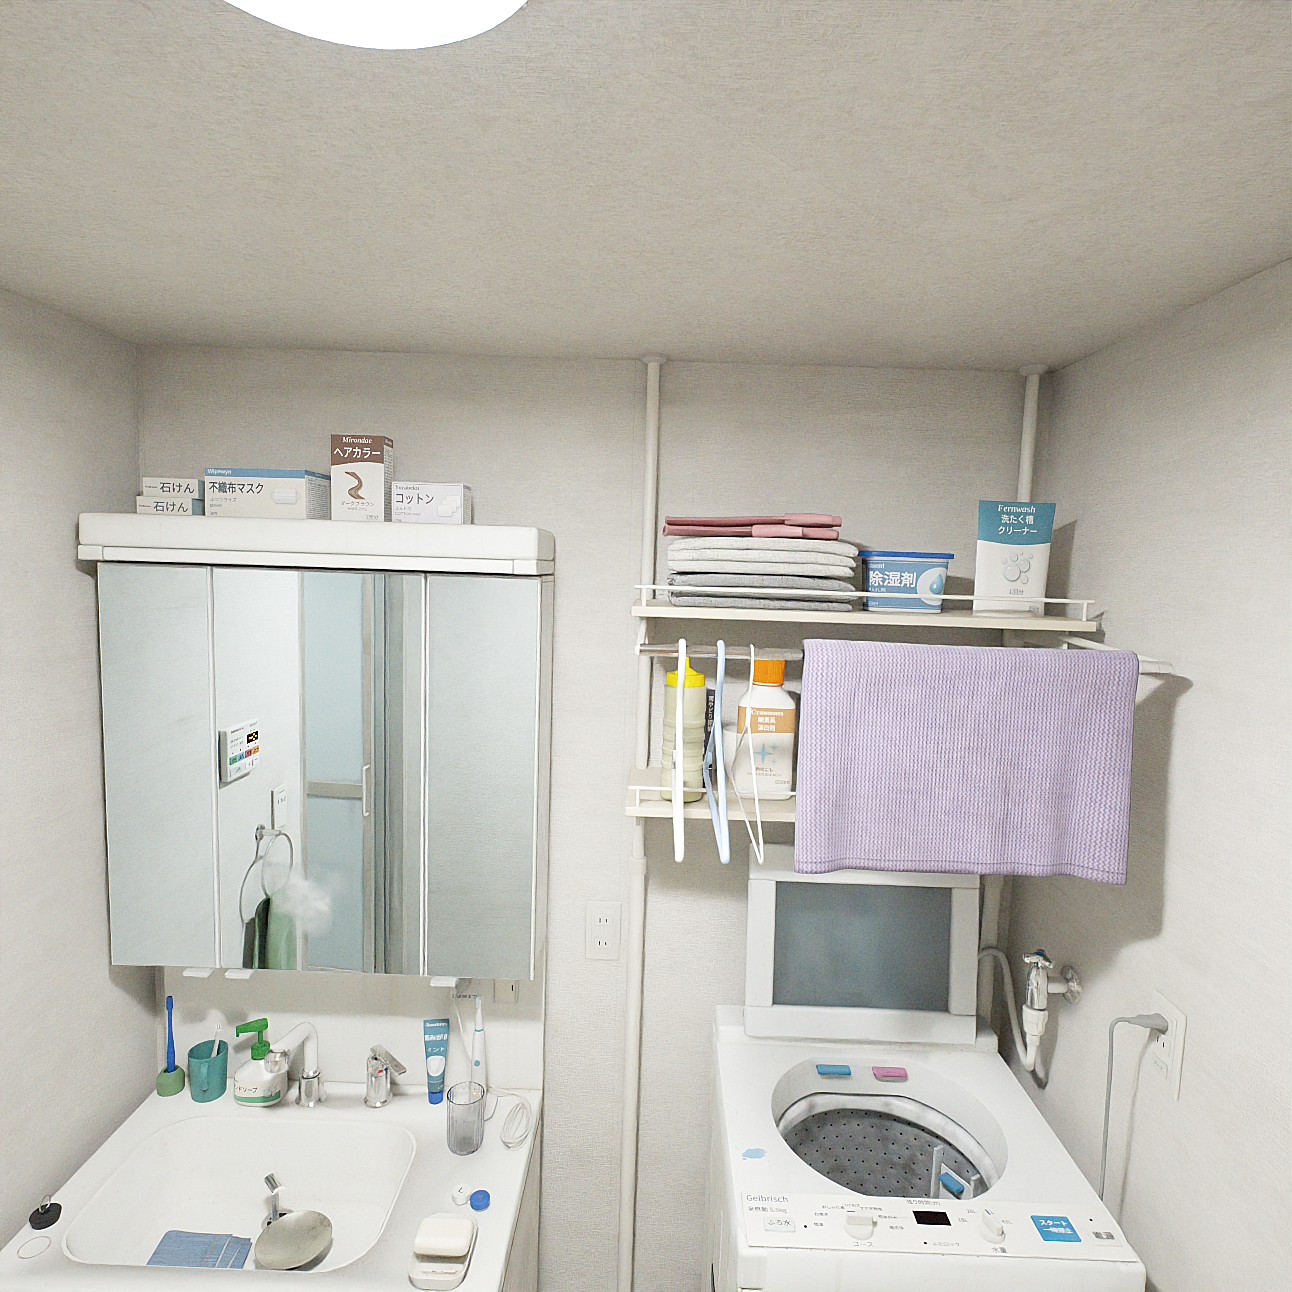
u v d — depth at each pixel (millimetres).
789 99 660
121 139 761
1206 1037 1040
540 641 1400
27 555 1283
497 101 677
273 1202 1428
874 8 550
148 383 1534
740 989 1642
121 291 1214
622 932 1632
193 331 1423
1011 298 1115
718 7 554
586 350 1462
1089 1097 1307
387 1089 1574
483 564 1329
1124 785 1050
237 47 616
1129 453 1257
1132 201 818
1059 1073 1404
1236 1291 973
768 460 1534
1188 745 1095
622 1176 1638
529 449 1537
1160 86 626
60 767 1370
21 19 592
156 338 1479
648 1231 1698
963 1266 1048
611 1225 1698
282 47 614
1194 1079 1060
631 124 706
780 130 707
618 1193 1690
